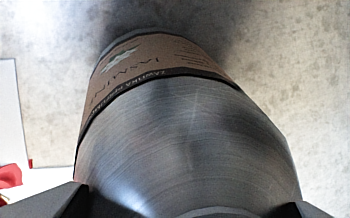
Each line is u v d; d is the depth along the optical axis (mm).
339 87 273
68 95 249
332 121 280
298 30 256
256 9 249
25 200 92
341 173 295
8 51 235
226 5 245
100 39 241
